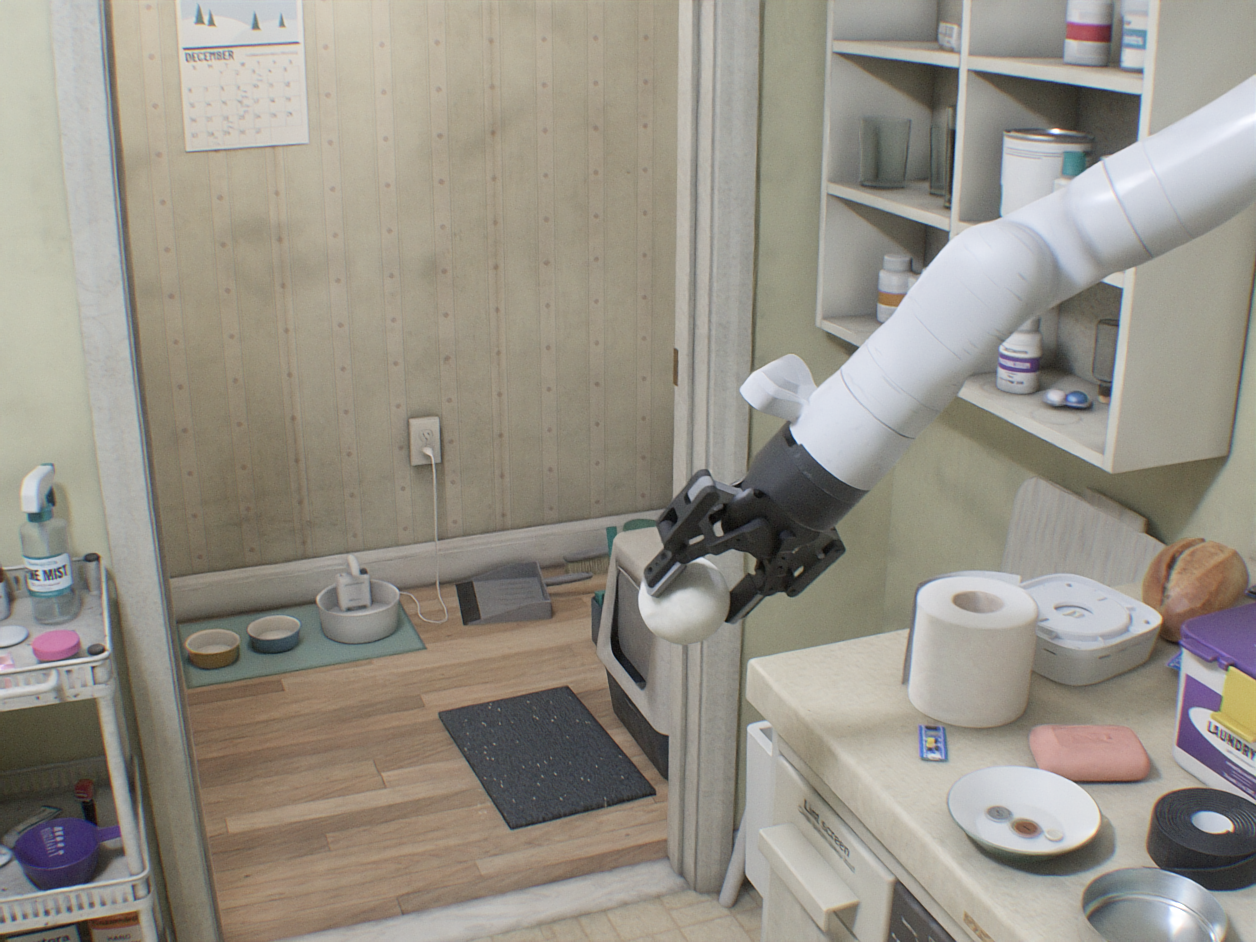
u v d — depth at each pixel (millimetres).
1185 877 951
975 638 1140
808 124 1987
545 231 3390
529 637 3314
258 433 3297
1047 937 906
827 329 2029
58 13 1562
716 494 942
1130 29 1419
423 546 3547
